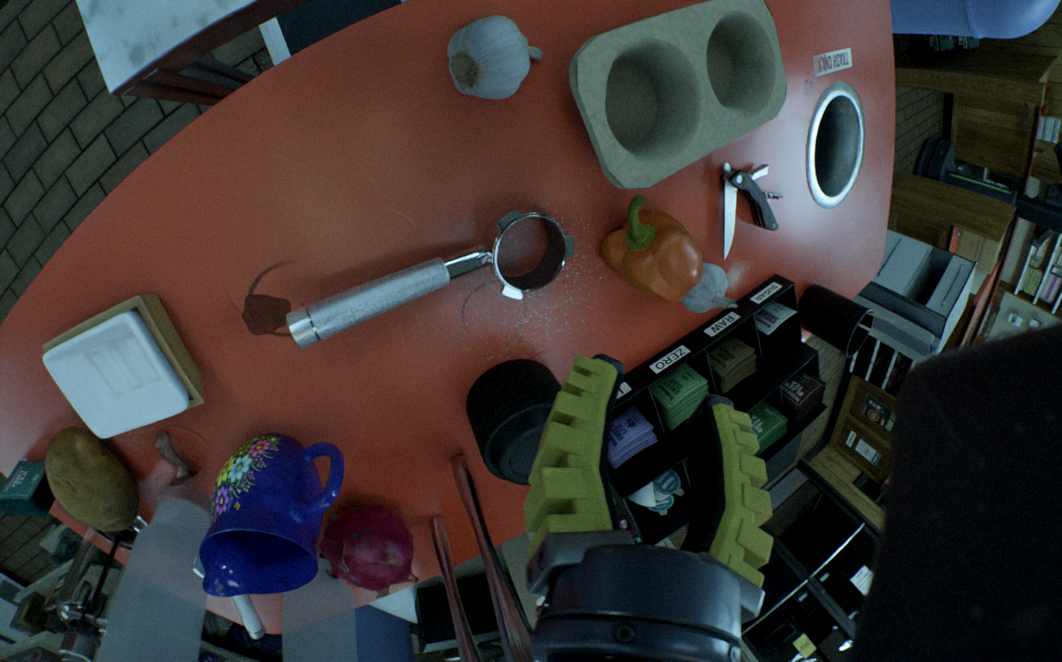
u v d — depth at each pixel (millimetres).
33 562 872
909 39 1467
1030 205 1269
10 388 161
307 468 276
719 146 276
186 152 182
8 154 437
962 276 1217
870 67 358
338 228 249
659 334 416
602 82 222
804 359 435
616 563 69
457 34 194
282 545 270
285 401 290
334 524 324
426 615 537
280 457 259
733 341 453
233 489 217
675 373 441
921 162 1993
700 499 111
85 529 244
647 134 296
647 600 60
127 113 605
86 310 184
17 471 168
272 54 634
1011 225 1877
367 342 297
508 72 198
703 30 224
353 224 252
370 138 230
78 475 177
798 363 435
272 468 245
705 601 60
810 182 403
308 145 216
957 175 1779
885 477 2746
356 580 307
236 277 233
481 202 280
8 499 146
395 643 1505
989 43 1343
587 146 288
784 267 456
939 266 1429
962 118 1813
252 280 239
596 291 357
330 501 237
